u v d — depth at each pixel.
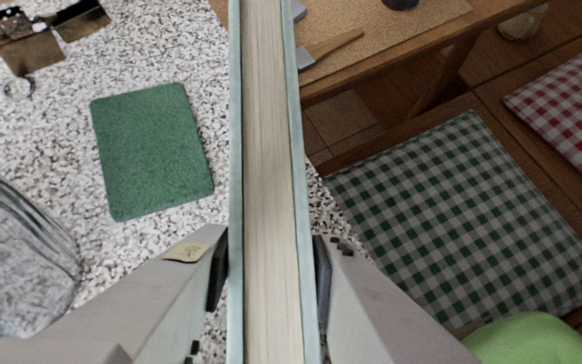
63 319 0.055
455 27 0.683
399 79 1.222
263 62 0.143
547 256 0.776
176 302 0.066
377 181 0.811
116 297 0.064
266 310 0.108
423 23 0.676
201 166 0.340
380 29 0.662
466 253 0.757
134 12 0.416
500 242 0.773
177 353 0.072
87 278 0.305
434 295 0.722
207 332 0.296
